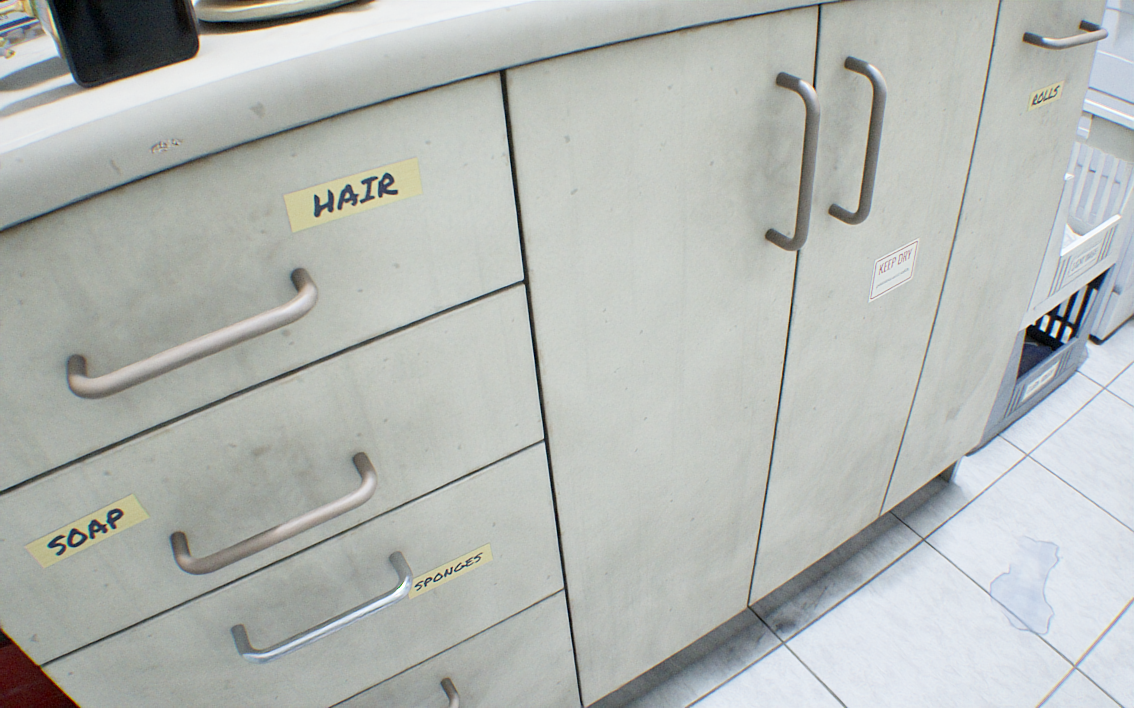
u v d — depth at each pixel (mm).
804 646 1015
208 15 380
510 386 534
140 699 490
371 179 400
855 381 803
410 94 388
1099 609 998
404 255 436
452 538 582
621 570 739
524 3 376
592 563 705
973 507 1179
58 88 338
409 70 360
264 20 392
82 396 335
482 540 602
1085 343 1355
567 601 726
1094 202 1369
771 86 521
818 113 505
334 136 377
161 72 329
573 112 447
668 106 482
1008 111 711
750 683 978
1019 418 1330
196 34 336
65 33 307
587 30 401
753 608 1072
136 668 475
